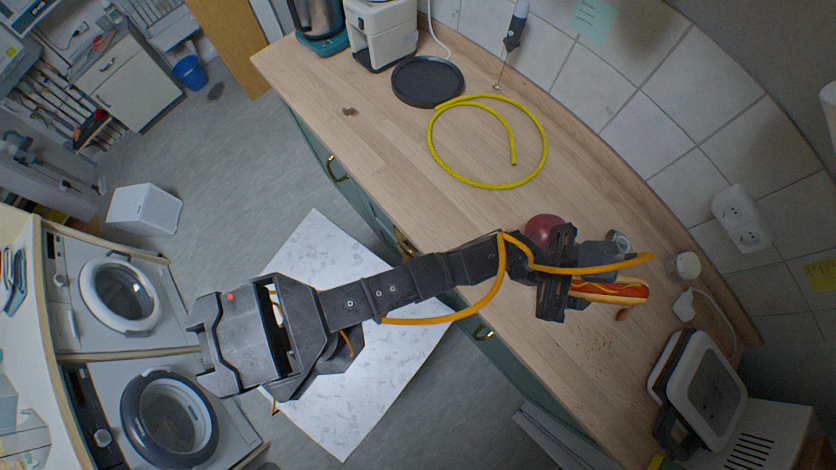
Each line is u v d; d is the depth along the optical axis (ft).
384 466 3.454
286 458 3.458
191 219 4.891
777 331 0.980
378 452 3.538
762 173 0.806
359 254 2.202
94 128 4.453
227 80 6.266
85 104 4.466
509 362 2.521
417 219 1.672
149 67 4.625
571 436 2.282
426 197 1.718
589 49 1.310
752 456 0.701
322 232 2.268
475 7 1.716
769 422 0.747
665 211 1.506
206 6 3.477
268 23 4.582
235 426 3.262
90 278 2.371
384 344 1.970
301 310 0.741
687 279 1.357
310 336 0.718
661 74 1.040
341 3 2.065
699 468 0.959
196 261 4.592
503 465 3.401
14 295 1.324
